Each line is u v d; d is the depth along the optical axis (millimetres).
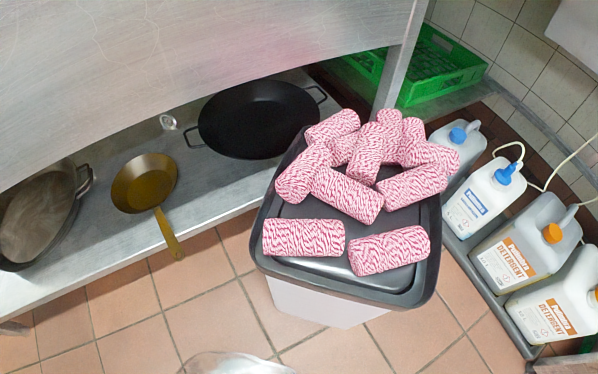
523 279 577
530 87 843
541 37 705
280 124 819
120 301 708
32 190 664
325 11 355
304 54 405
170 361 627
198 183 703
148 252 611
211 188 695
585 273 458
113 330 659
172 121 783
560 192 878
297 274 340
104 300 706
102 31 233
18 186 661
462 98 892
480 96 909
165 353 638
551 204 568
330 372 624
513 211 882
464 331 666
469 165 785
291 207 395
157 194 680
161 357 631
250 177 714
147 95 328
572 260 519
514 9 742
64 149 310
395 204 366
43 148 288
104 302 702
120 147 780
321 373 623
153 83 319
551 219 544
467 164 748
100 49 247
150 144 783
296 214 387
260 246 361
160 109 355
